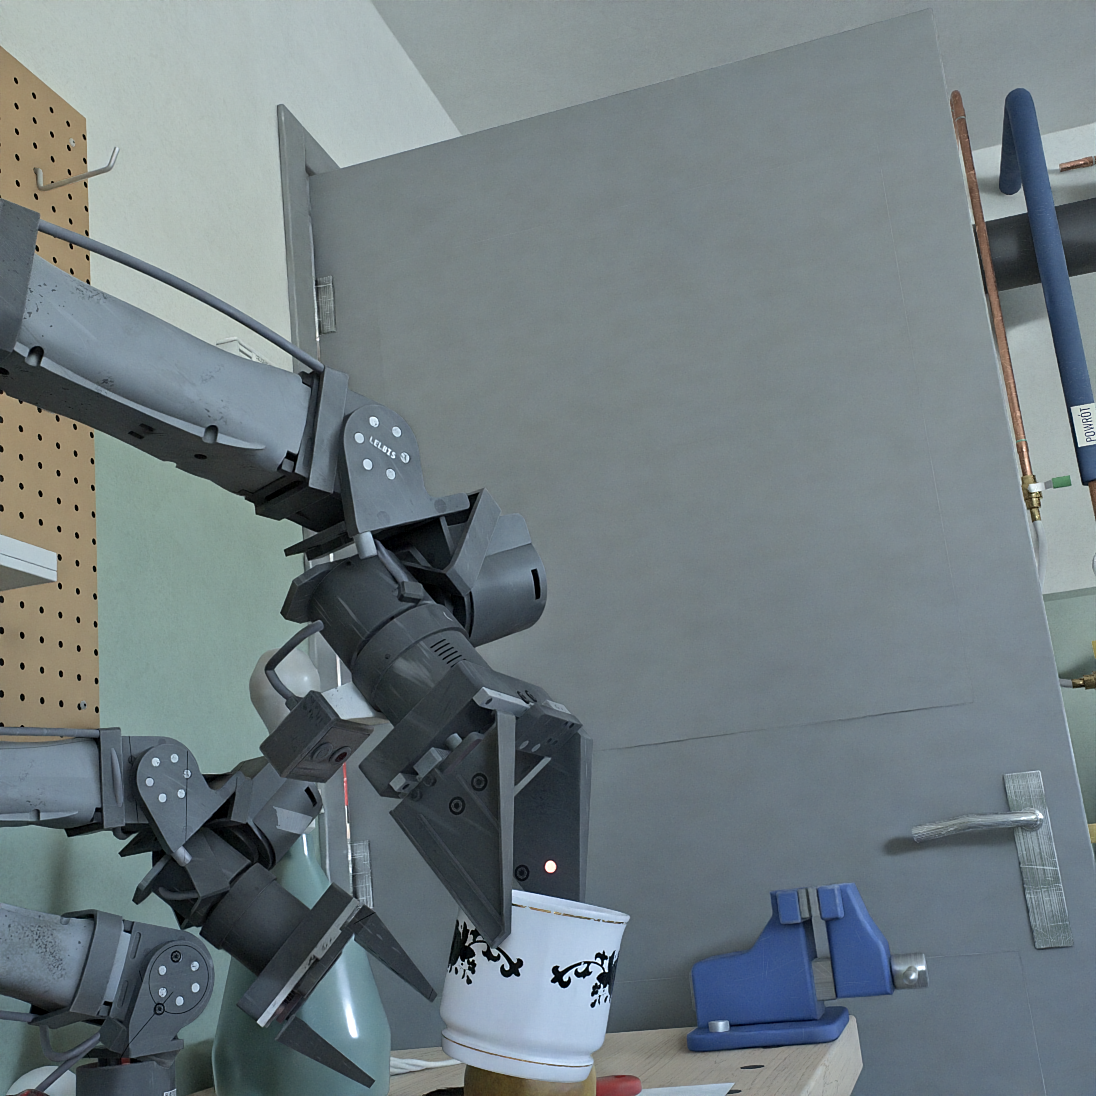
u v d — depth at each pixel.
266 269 1.761
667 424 1.688
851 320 1.644
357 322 1.856
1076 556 2.821
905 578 1.563
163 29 1.596
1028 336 2.941
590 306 1.753
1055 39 2.678
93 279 1.361
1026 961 1.447
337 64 2.145
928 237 1.637
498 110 2.711
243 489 0.697
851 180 1.680
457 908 1.646
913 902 1.492
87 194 1.333
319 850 1.638
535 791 0.706
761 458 1.643
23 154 1.241
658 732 1.613
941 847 1.494
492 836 0.618
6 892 1.094
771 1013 1.218
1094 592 2.797
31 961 0.852
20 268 0.600
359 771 1.721
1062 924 1.439
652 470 1.682
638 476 1.686
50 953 0.861
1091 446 2.461
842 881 1.518
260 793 0.989
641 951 1.569
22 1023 1.088
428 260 1.840
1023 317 2.952
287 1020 0.965
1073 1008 1.425
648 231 1.749
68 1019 0.879
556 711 0.682
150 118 1.530
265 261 1.762
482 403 1.772
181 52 1.631
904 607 1.556
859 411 1.618
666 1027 1.543
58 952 0.864
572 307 1.760
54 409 0.645
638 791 1.608
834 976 1.213
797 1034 1.166
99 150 1.414
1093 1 2.572
